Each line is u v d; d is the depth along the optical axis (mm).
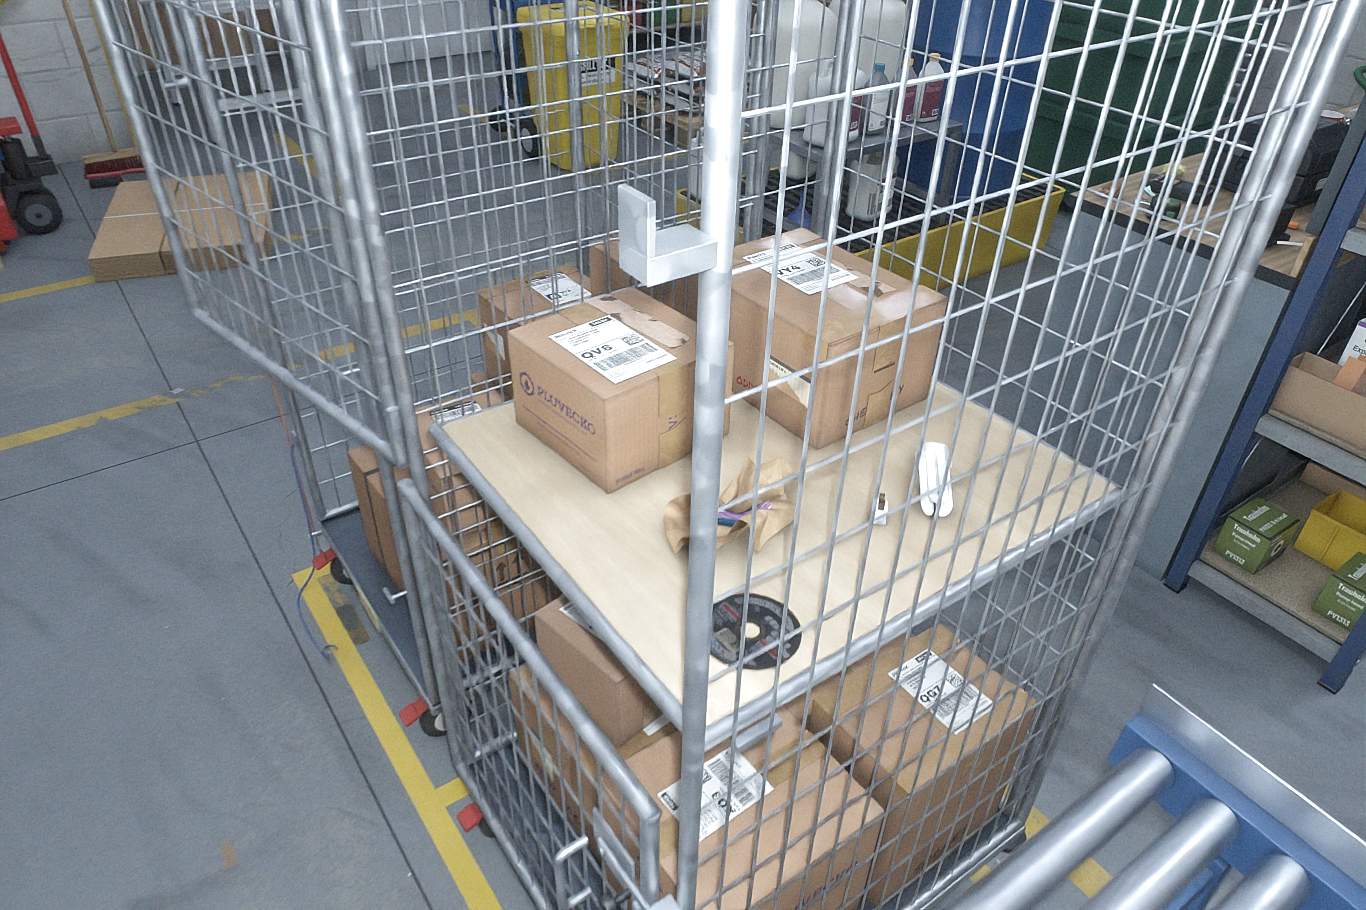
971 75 3669
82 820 1898
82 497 2715
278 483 2790
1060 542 2667
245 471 2833
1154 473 1256
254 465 2858
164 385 3204
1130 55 4186
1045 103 4550
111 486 2758
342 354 3400
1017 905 930
